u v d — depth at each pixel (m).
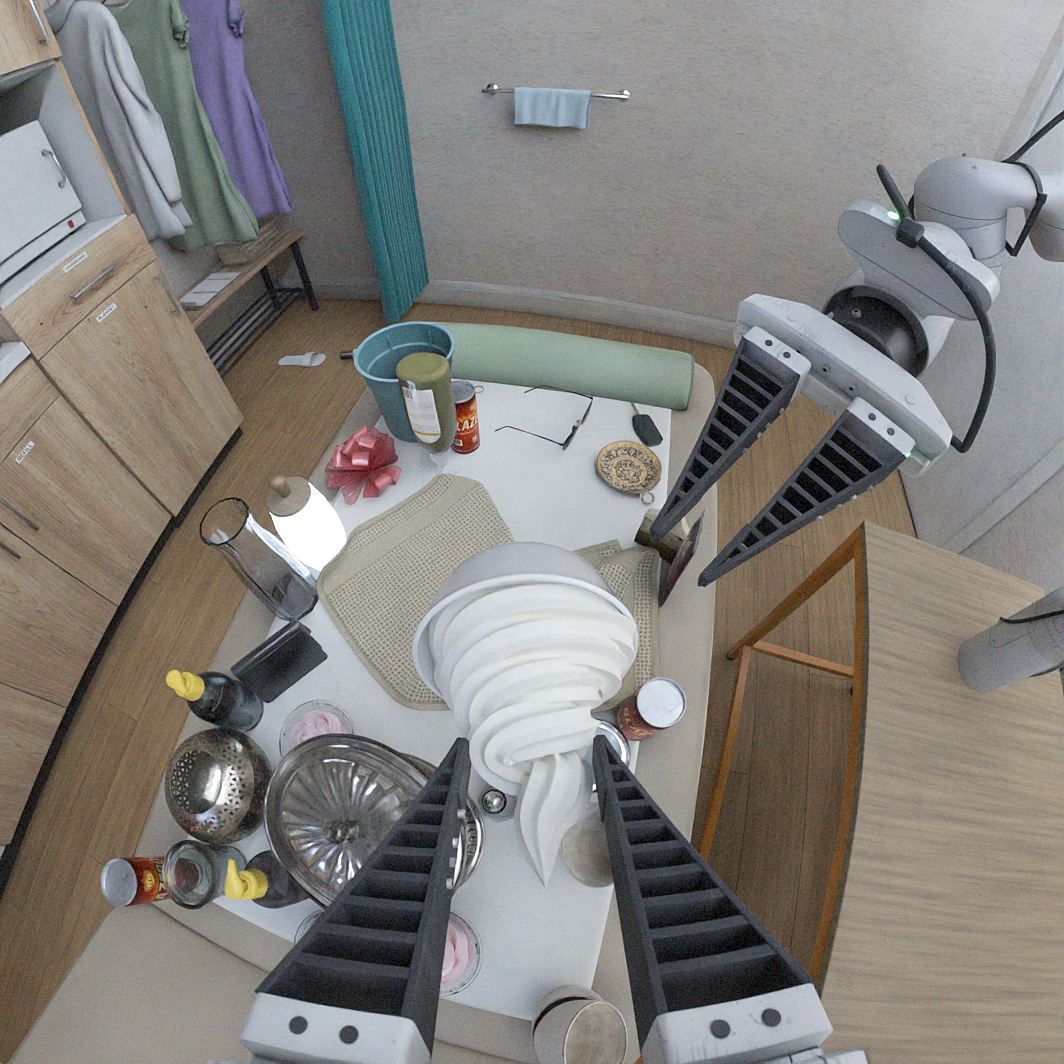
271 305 2.103
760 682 1.226
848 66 0.969
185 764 0.466
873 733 0.506
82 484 1.039
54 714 0.986
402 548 0.681
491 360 0.854
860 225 0.182
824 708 1.172
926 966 0.334
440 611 0.231
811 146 1.241
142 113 0.839
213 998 0.329
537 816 0.165
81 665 1.090
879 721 0.514
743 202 1.507
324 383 1.933
